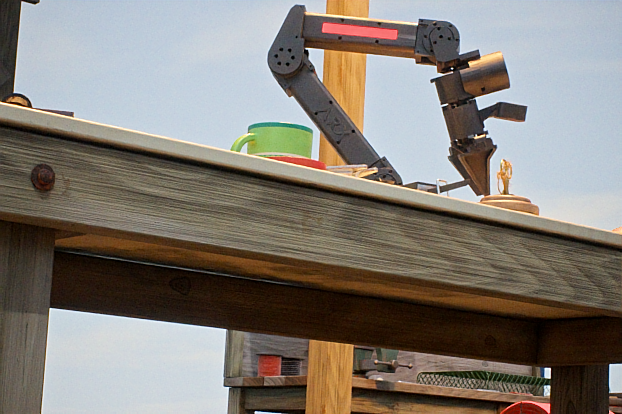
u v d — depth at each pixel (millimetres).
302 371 6471
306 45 2457
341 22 2426
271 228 1688
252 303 2593
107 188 1558
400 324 2804
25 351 1523
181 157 1616
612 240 2047
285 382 5894
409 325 2818
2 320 1510
